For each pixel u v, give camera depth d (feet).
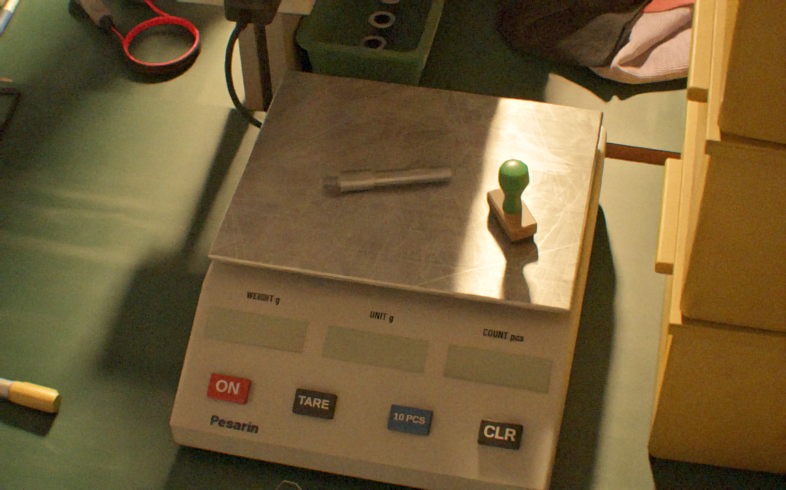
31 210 3.929
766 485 3.224
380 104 3.698
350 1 4.512
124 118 4.184
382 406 3.229
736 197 2.606
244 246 3.363
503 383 3.214
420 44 4.070
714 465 3.271
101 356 3.558
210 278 3.392
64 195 3.966
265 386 3.278
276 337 3.315
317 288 3.360
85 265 3.777
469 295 3.239
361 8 4.492
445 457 3.170
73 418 3.424
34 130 4.163
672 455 3.265
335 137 3.615
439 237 3.364
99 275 3.751
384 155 3.564
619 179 3.943
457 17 4.467
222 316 3.349
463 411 3.203
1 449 3.361
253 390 3.278
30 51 4.532
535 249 3.328
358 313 3.316
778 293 2.773
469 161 3.540
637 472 3.269
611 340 3.547
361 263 3.314
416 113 3.669
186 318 3.639
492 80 4.249
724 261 2.742
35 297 3.702
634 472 3.269
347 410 3.235
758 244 2.684
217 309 3.357
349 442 3.208
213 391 3.272
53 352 3.571
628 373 3.473
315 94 3.733
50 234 3.861
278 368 3.290
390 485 3.270
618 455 3.305
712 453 3.227
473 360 3.241
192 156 4.059
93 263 3.781
